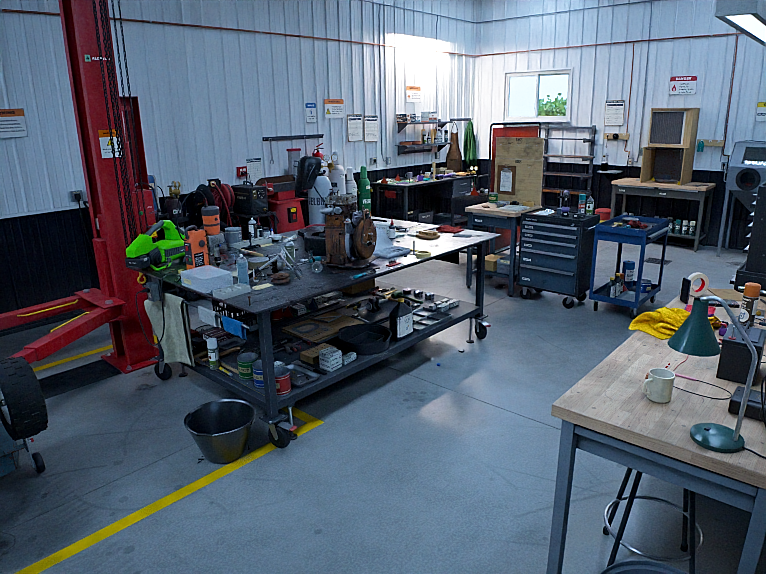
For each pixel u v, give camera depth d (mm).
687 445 1610
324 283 3301
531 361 4302
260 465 3071
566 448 1887
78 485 2903
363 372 4182
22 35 4697
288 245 3628
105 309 3956
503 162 6114
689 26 7415
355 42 7559
